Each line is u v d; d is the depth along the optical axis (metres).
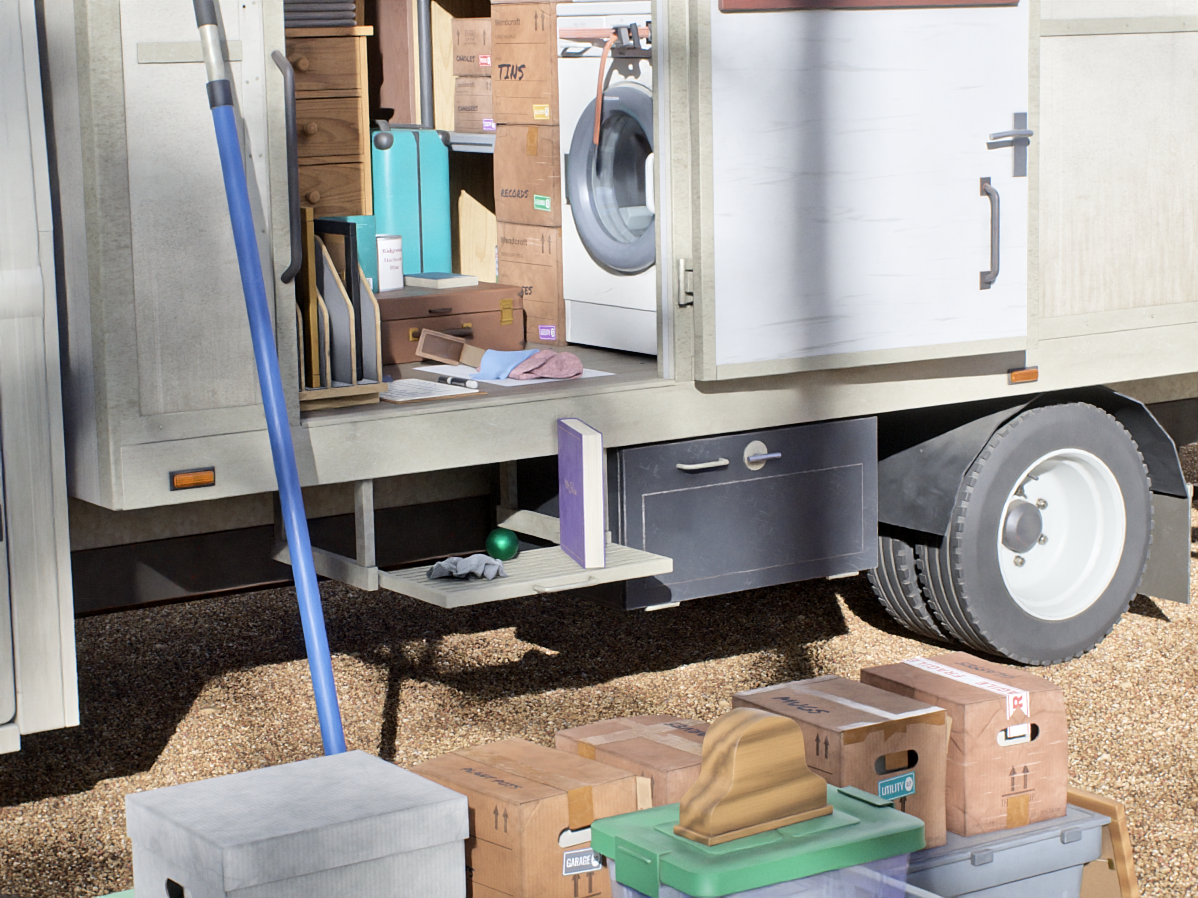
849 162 6.052
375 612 7.759
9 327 5.211
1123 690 6.688
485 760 4.125
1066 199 6.616
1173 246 6.844
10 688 5.293
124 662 7.218
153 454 5.301
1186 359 6.909
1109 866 4.598
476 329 6.511
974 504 6.718
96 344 5.253
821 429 6.289
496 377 6.070
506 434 5.763
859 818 3.830
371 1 7.352
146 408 5.290
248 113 5.334
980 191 6.237
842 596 7.844
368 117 6.801
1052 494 7.086
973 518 6.718
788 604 7.750
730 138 5.891
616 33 6.178
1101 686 6.753
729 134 5.888
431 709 6.657
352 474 5.561
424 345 6.310
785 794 3.789
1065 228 6.625
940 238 6.203
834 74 6.002
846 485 6.349
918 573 6.932
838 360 6.105
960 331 6.265
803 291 6.037
